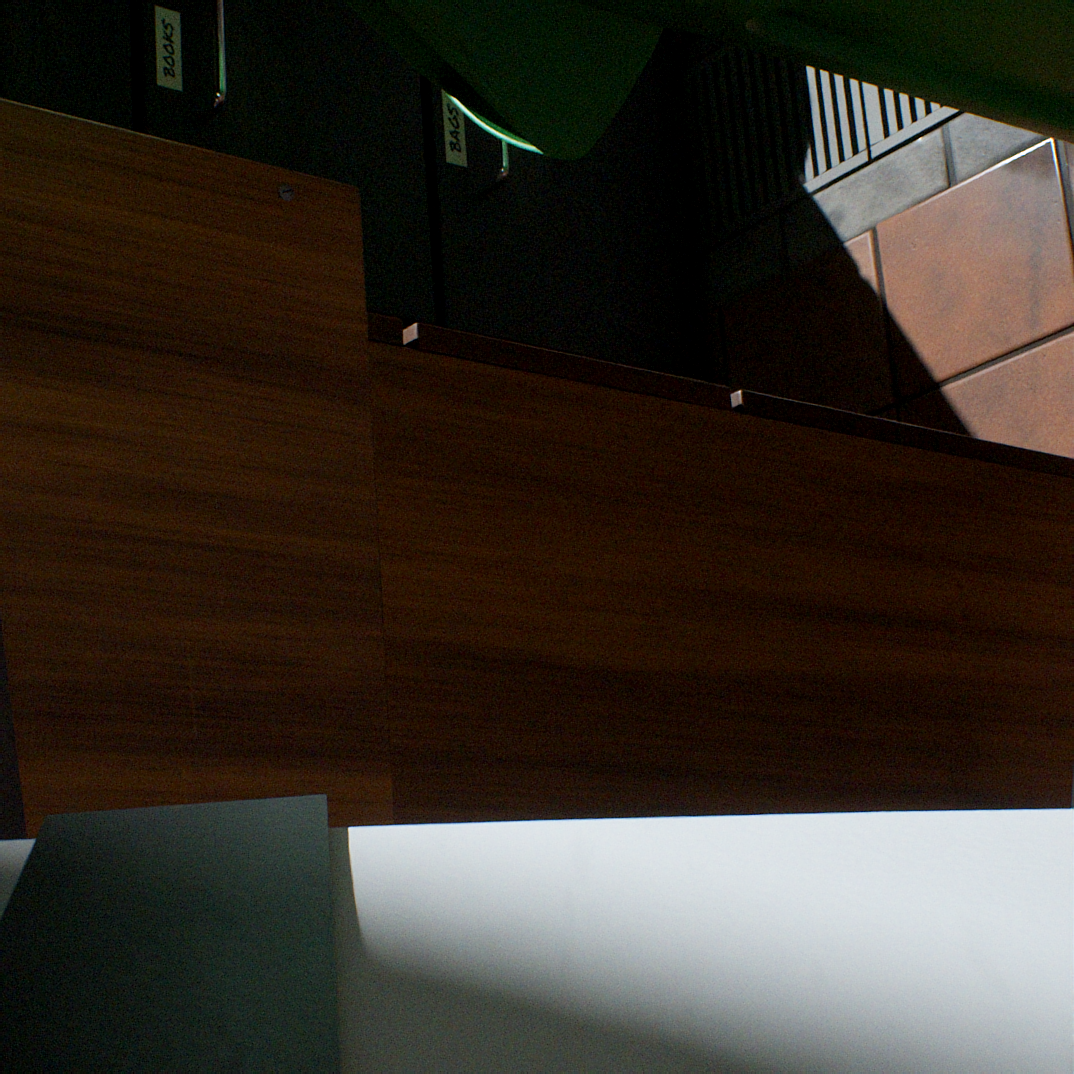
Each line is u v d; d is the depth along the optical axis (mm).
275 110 1688
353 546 869
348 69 1749
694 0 1056
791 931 79
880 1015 71
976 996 73
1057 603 1371
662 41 2031
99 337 819
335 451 876
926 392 1752
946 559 1312
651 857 87
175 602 809
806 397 1864
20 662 762
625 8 1093
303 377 875
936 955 76
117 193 842
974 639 1308
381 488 1050
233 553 831
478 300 1771
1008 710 1311
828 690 1213
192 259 856
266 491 849
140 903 81
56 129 832
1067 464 1425
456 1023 71
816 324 1864
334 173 1710
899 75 1187
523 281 1810
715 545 1187
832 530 1252
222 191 875
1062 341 1637
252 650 825
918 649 1272
